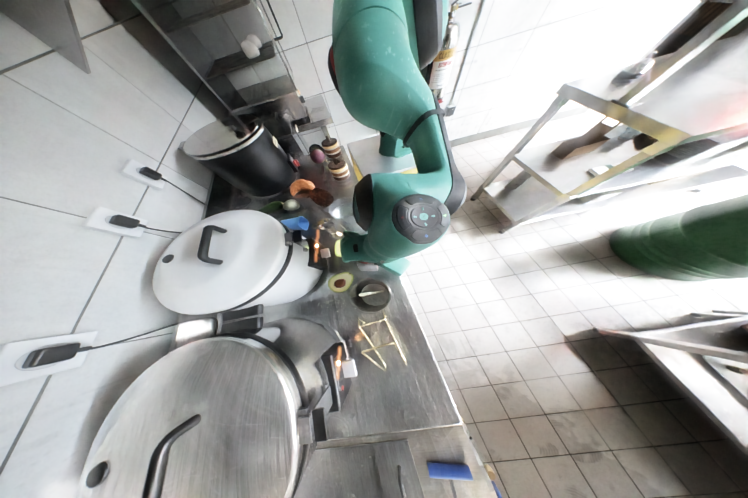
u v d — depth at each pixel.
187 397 0.211
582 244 1.183
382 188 0.189
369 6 0.168
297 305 0.504
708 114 0.498
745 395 0.650
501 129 1.758
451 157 0.229
